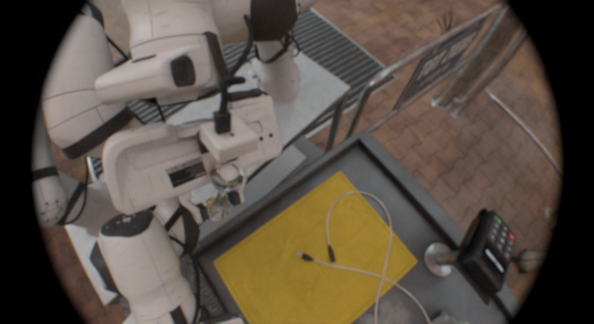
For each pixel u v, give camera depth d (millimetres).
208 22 201
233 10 244
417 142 1640
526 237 1350
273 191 562
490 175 1534
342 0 2326
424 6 2317
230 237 560
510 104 1791
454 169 1555
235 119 199
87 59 240
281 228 567
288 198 598
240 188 290
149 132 195
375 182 613
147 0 167
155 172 213
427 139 1650
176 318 282
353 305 497
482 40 1216
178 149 226
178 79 164
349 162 637
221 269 530
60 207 364
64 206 377
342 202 591
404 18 2214
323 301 502
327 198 596
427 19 2220
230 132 185
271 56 667
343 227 567
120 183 192
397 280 516
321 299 504
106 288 291
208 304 489
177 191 231
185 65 175
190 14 185
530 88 1879
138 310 267
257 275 525
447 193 1487
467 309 484
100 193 559
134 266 255
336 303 500
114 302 601
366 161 637
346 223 571
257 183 1259
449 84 1588
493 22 1098
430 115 1734
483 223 411
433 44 683
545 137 1663
